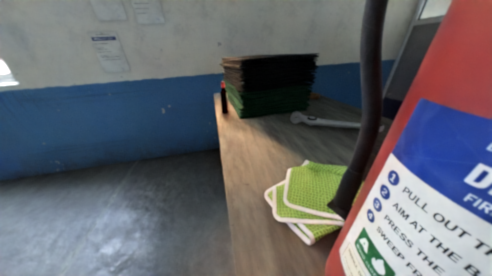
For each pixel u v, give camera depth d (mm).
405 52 1716
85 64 1292
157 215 1160
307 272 236
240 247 272
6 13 1075
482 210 68
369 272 132
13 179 1628
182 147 1842
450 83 76
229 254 908
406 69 1728
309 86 814
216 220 1099
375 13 127
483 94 65
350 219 170
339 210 213
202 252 926
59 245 1008
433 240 86
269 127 693
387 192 113
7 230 1122
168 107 1588
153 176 1546
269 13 1365
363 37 138
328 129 644
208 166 1637
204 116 1708
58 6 1106
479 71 66
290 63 719
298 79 766
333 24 1506
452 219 77
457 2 80
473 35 69
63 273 872
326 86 1815
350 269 157
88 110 1462
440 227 82
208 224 1076
